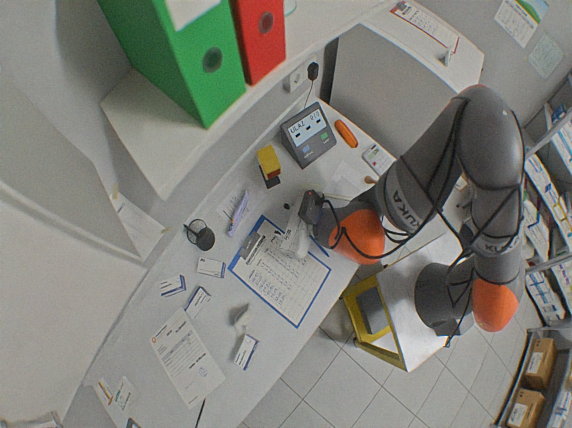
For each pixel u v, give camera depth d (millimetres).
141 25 157
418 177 368
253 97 289
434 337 752
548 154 936
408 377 1477
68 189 200
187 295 812
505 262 332
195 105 230
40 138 172
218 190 866
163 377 733
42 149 168
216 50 197
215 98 245
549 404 819
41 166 152
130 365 741
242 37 214
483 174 236
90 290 214
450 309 615
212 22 170
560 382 808
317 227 623
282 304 791
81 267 187
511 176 204
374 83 796
